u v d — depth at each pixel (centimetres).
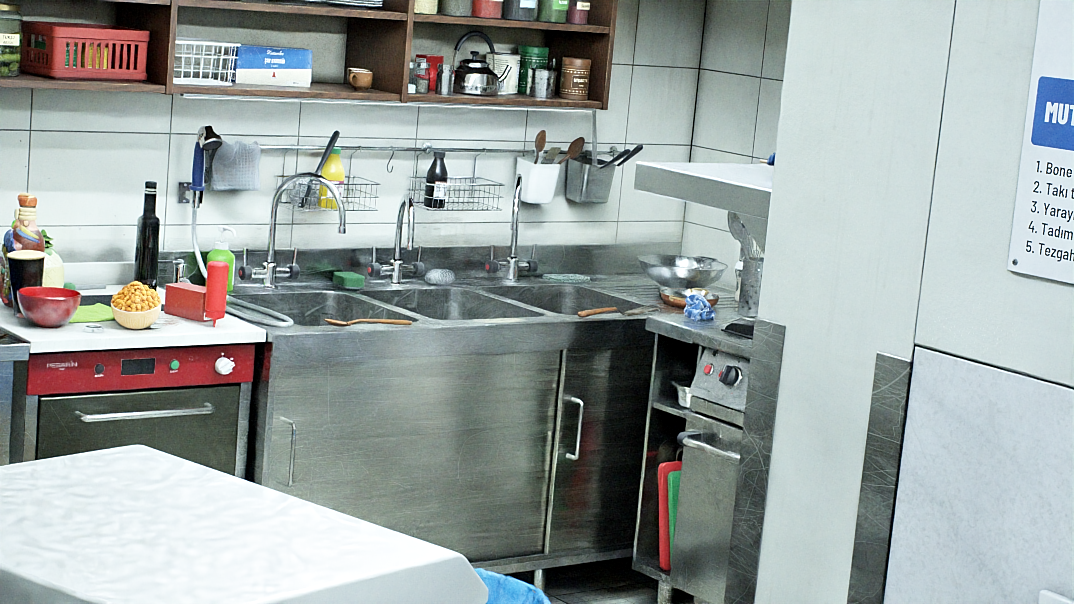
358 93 548.7
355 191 590.2
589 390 567.5
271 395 504.1
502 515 559.9
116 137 541.7
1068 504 168.9
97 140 538.6
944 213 178.5
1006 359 173.5
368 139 589.6
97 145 538.8
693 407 549.0
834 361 189.6
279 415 510.2
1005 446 173.9
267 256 565.3
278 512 305.1
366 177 591.6
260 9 526.0
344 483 526.0
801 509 193.6
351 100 547.3
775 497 196.4
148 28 520.4
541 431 562.7
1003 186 173.2
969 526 177.4
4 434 465.1
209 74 554.2
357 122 586.2
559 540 571.2
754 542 198.7
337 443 522.4
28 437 473.1
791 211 193.5
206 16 550.4
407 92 557.4
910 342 182.0
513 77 596.8
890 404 184.0
